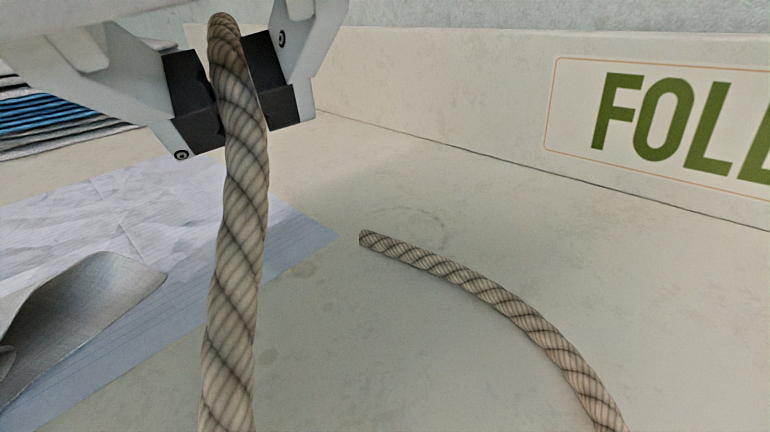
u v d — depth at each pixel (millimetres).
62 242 265
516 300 174
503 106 315
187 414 148
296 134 439
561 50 266
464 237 240
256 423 144
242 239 80
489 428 136
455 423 139
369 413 144
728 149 221
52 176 375
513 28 303
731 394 141
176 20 824
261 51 92
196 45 747
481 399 146
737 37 201
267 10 551
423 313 186
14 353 173
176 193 322
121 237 266
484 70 315
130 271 219
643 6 239
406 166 340
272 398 152
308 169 349
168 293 211
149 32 996
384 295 199
